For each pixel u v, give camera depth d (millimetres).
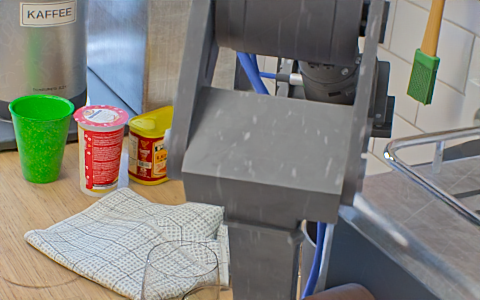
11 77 1478
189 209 1278
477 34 1175
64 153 1475
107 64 1640
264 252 496
